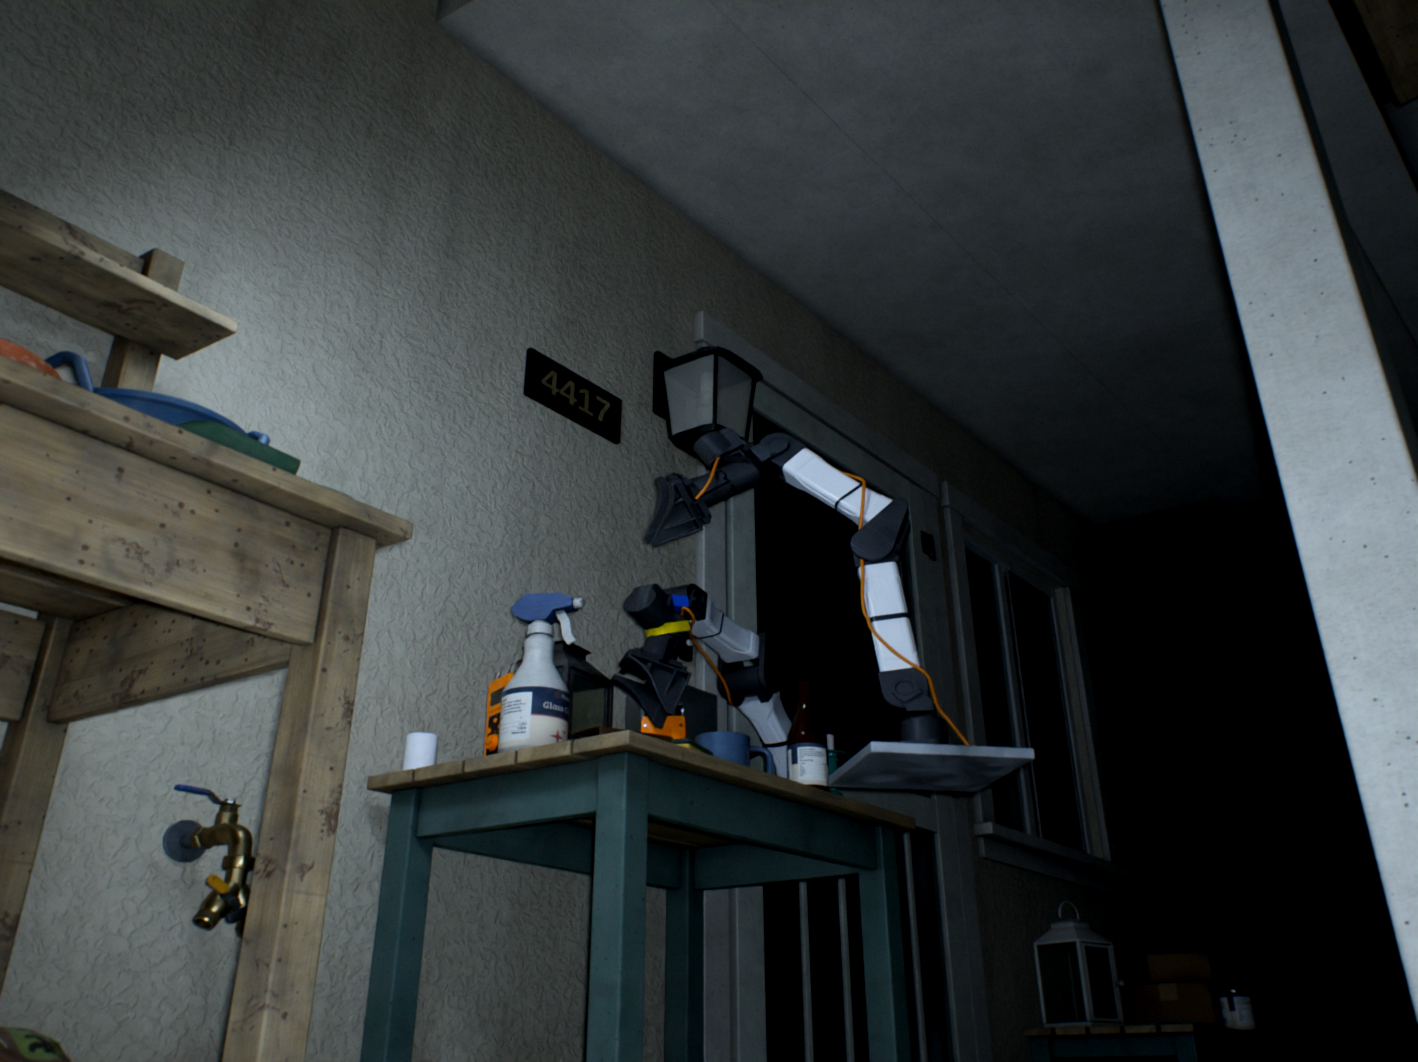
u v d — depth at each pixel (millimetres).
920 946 2947
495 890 2027
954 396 3975
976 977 3093
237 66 2137
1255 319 1367
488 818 1747
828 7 2565
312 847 1131
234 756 1739
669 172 3020
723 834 1787
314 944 1103
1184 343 3695
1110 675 4549
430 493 2184
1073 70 2720
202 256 1958
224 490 1187
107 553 1076
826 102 2808
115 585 1078
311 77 2269
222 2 2155
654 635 2118
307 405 2031
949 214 3160
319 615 1229
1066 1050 3111
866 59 2692
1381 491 1220
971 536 4022
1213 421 4117
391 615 2033
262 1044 1039
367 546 1288
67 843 1529
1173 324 3605
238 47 2152
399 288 2280
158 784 1641
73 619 1523
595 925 1562
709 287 3153
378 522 1274
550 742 1757
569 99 2801
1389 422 1243
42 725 1465
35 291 1608
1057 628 4358
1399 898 1076
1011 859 3450
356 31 2404
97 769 1585
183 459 1142
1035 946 3285
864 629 3441
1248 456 4339
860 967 2732
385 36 2466
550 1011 2039
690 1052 2117
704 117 2852
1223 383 3900
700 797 1754
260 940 1088
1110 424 4138
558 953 2090
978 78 2742
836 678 3022
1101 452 4316
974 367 3818
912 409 3899
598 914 1566
